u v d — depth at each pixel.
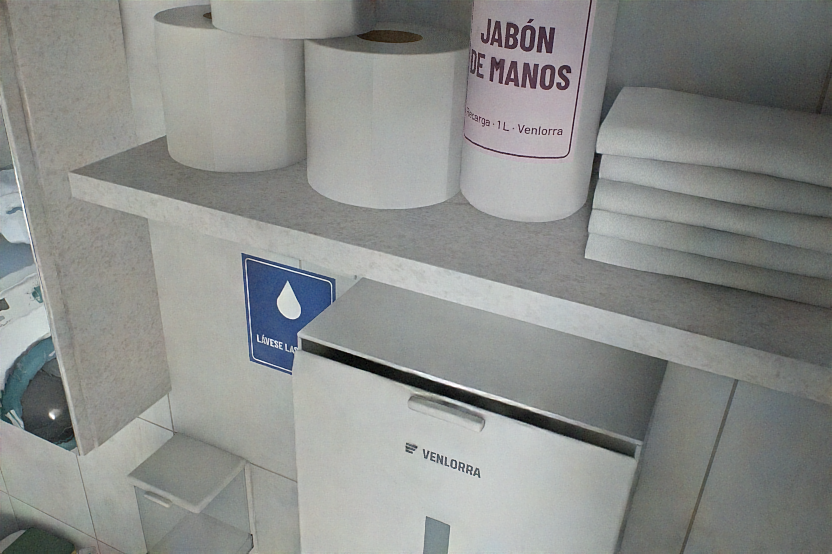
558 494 0.526
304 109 0.520
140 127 0.727
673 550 0.661
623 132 0.375
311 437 0.615
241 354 0.803
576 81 0.412
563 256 0.415
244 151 0.500
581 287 0.384
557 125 0.422
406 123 0.437
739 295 0.384
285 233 0.434
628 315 0.361
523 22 0.397
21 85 0.603
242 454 0.878
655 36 0.489
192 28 0.462
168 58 0.483
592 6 0.394
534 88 0.411
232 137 0.494
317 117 0.456
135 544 1.086
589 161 0.451
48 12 0.606
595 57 0.412
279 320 0.754
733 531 0.625
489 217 0.459
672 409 0.602
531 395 0.530
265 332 0.771
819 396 0.335
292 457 0.839
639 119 0.388
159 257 0.795
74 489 1.097
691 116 0.395
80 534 1.151
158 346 0.839
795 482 0.581
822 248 0.358
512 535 0.562
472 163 0.454
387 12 0.564
